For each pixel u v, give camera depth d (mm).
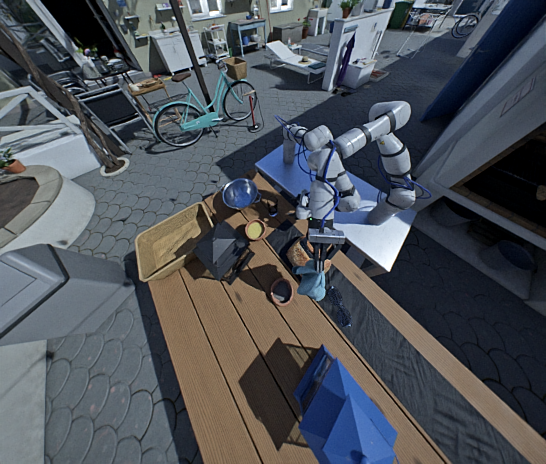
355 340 652
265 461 488
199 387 584
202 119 2441
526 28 2074
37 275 850
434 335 1165
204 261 664
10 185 1659
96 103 1956
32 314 850
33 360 1067
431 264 1455
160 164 2343
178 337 670
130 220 1796
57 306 934
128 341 1180
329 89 3678
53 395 1023
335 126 2831
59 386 1047
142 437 925
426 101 3299
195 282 794
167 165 2328
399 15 7247
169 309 729
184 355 636
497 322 1200
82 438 920
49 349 1158
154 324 1239
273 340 659
